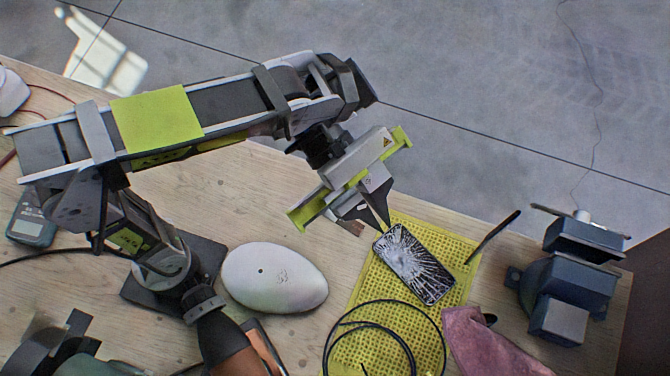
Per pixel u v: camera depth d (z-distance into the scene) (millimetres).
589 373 823
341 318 860
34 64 2119
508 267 881
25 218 918
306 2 2193
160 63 2101
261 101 555
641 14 2121
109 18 2195
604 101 1976
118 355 856
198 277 884
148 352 856
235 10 2189
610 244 775
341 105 588
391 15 2155
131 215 612
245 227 931
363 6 2176
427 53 2080
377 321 861
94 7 2220
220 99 545
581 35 2091
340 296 881
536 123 1950
